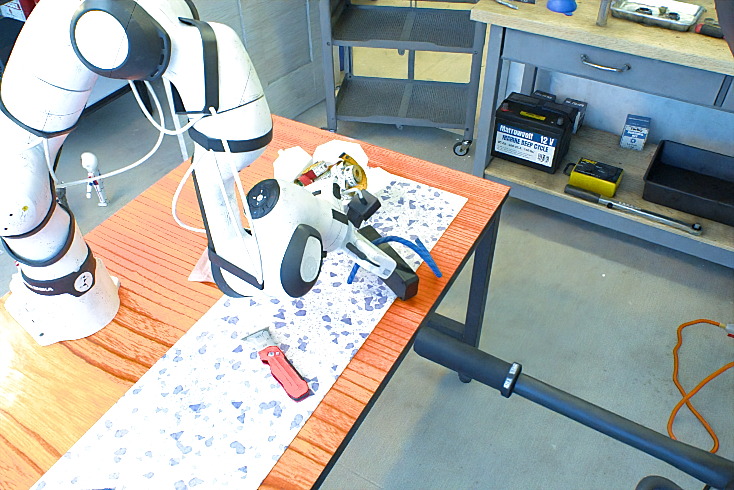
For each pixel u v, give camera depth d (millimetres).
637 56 1809
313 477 945
